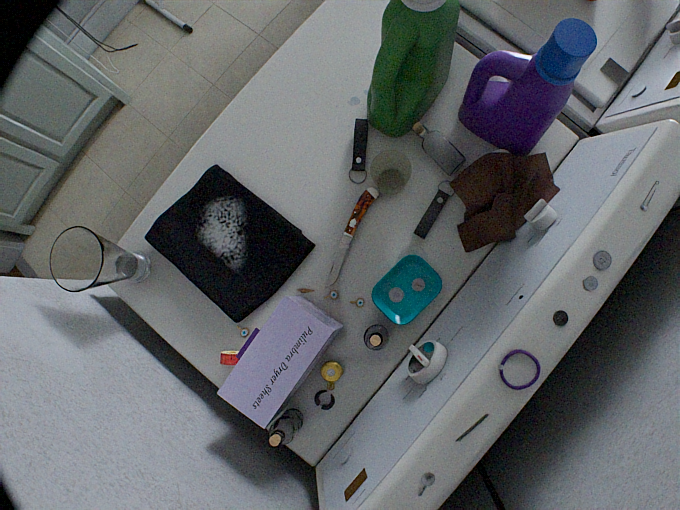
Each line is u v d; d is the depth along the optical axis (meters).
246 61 1.585
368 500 0.457
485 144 0.641
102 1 1.440
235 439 0.616
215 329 0.631
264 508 0.518
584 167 0.565
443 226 0.636
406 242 0.635
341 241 0.627
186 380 0.660
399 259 0.634
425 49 0.481
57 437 0.362
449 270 0.633
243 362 0.525
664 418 0.421
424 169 0.639
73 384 0.445
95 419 0.428
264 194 0.639
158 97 1.581
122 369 0.550
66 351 0.484
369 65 0.646
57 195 1.568
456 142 0.641
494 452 0.726
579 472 0.485
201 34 1.591
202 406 0.628
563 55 0.397
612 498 0.405
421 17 0.448
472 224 0.626
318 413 0.626
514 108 0.520
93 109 1.429
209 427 0.592
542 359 0.454
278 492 0.573
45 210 1.566
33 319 0.478
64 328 0.519
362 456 0.530
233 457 0.570
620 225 0.459
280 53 0.648
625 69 0.633
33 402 0.371
